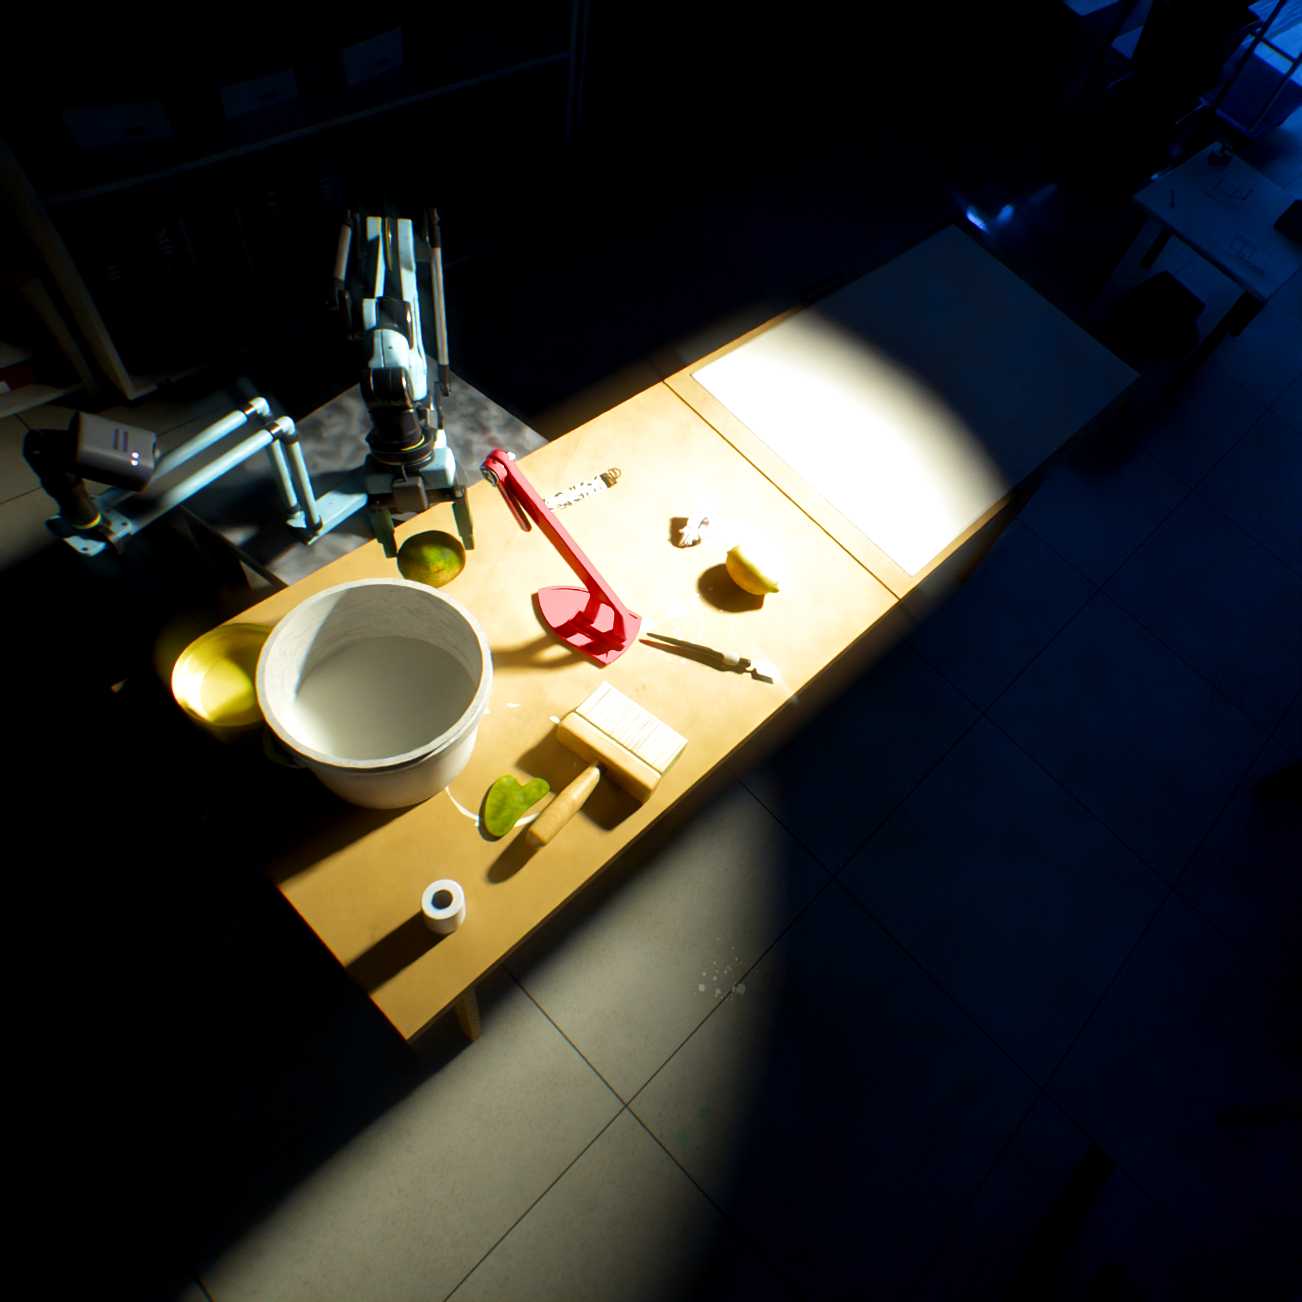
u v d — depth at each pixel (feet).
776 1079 6.123
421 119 8.334
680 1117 5.873
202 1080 5.342
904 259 6.515
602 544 4.725
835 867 6.930
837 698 7.650
